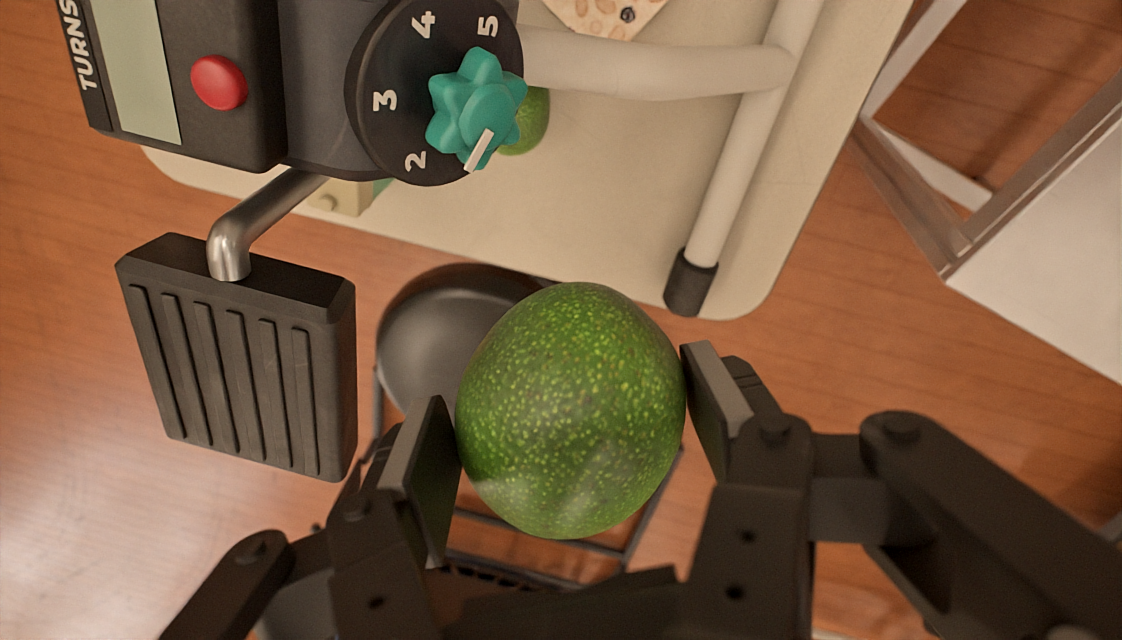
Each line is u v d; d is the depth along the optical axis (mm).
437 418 140
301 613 102
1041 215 514
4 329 1808
